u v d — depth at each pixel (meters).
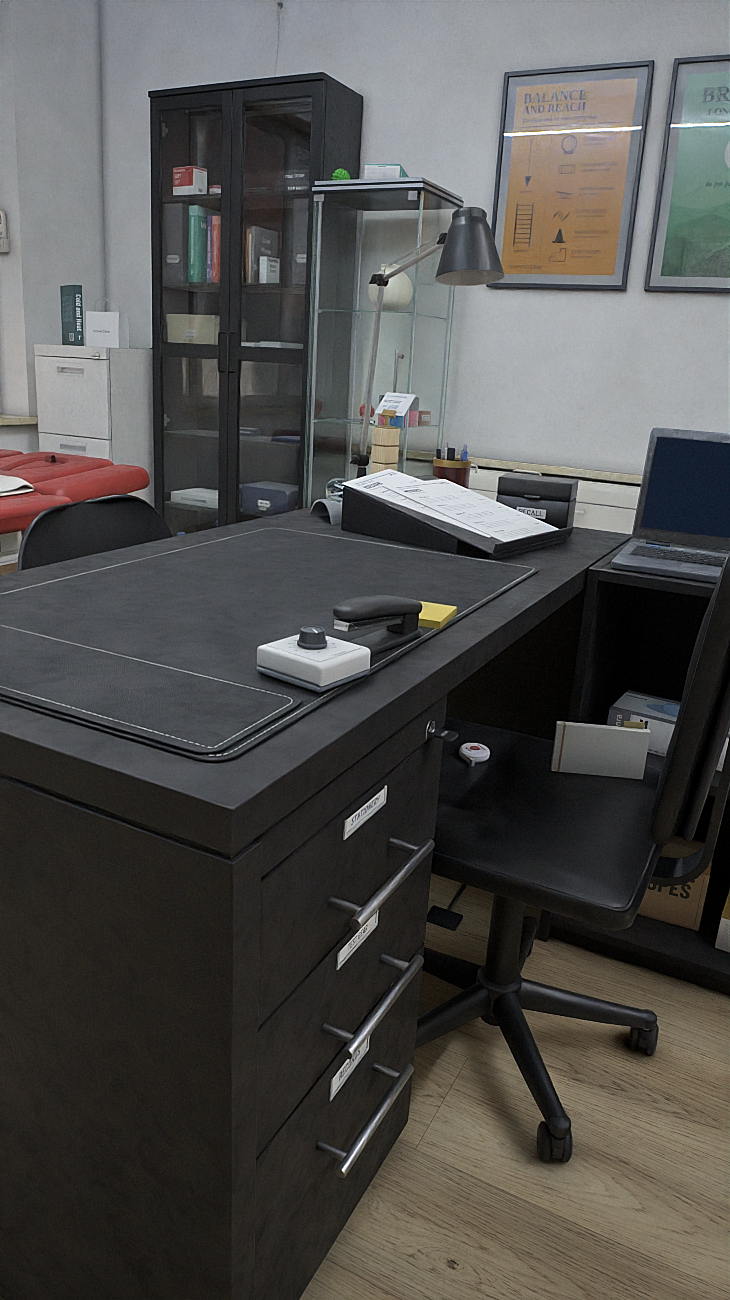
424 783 0.997
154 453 3.841
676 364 3.068
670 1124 1.272
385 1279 1.029
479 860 1.100
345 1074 0.949
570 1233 1.098
